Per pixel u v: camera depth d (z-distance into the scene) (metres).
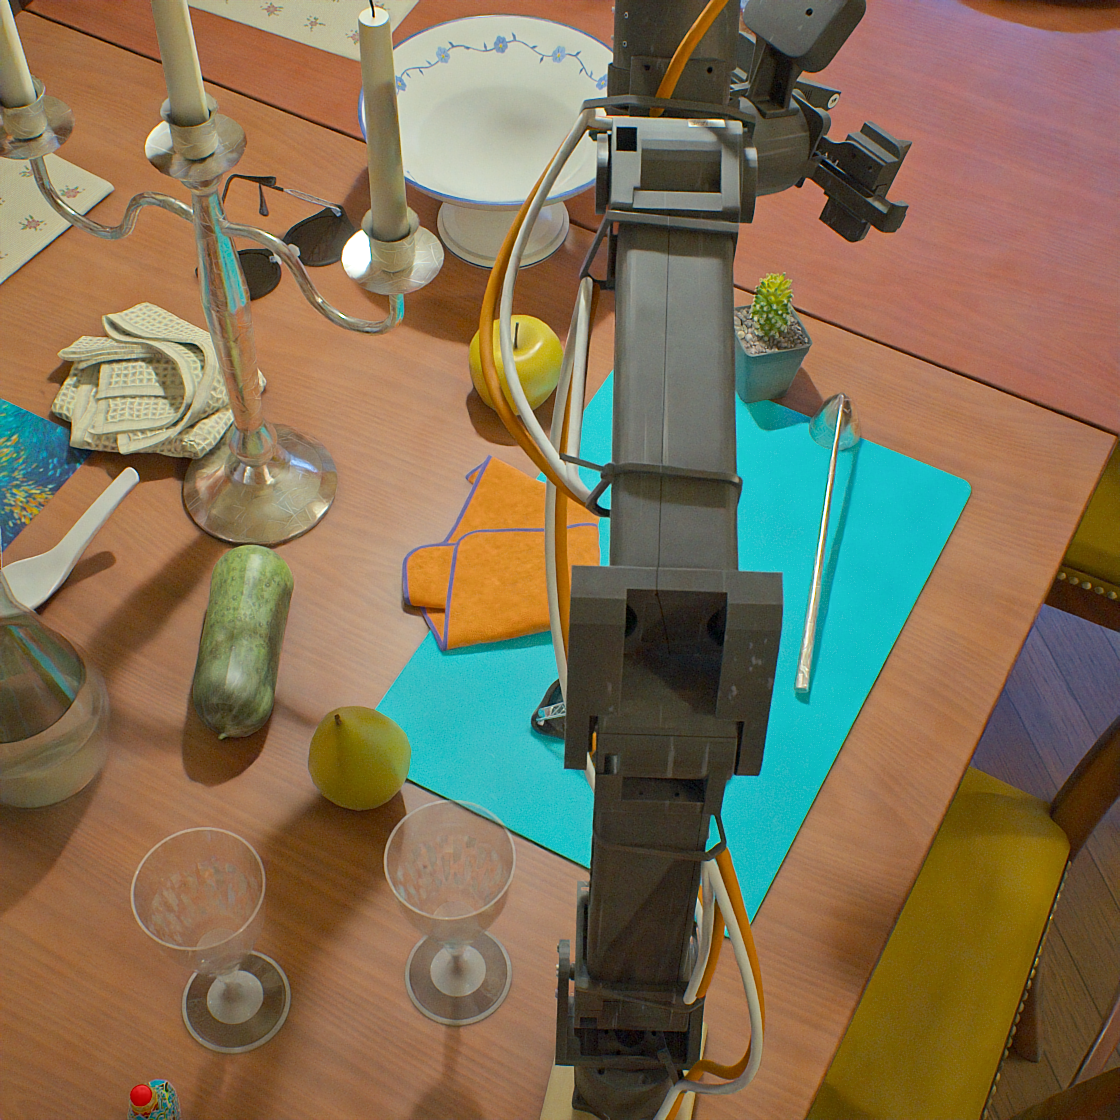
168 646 1.240
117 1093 1.056
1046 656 2.141
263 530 1.286
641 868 0.842
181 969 1.102
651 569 0.711
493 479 1.318
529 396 1.331
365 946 1.112
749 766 0.761
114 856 1.146
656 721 0.749
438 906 1.129
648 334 0.773
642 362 0.765
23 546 1.288
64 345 1.402
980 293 1.452
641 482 0.736
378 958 1.108
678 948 0.906
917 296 1.449
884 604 1.267
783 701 1.219
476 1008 1.090
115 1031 1.078
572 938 1.118
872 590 1.274
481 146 1.414
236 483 1.292
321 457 1.324
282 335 1.412
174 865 1.143
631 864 0.839
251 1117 1.049
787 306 1.314
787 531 1.304
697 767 0.760
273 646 1.201
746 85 0.942
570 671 0.726
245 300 1.155
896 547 1.297
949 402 1.383
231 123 1.070
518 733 1.201
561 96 1.448
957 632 1.258
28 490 1.317
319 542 1.294
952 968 1.417
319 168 1.526
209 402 1.314
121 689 1.219
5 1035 1.075
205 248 1.111
